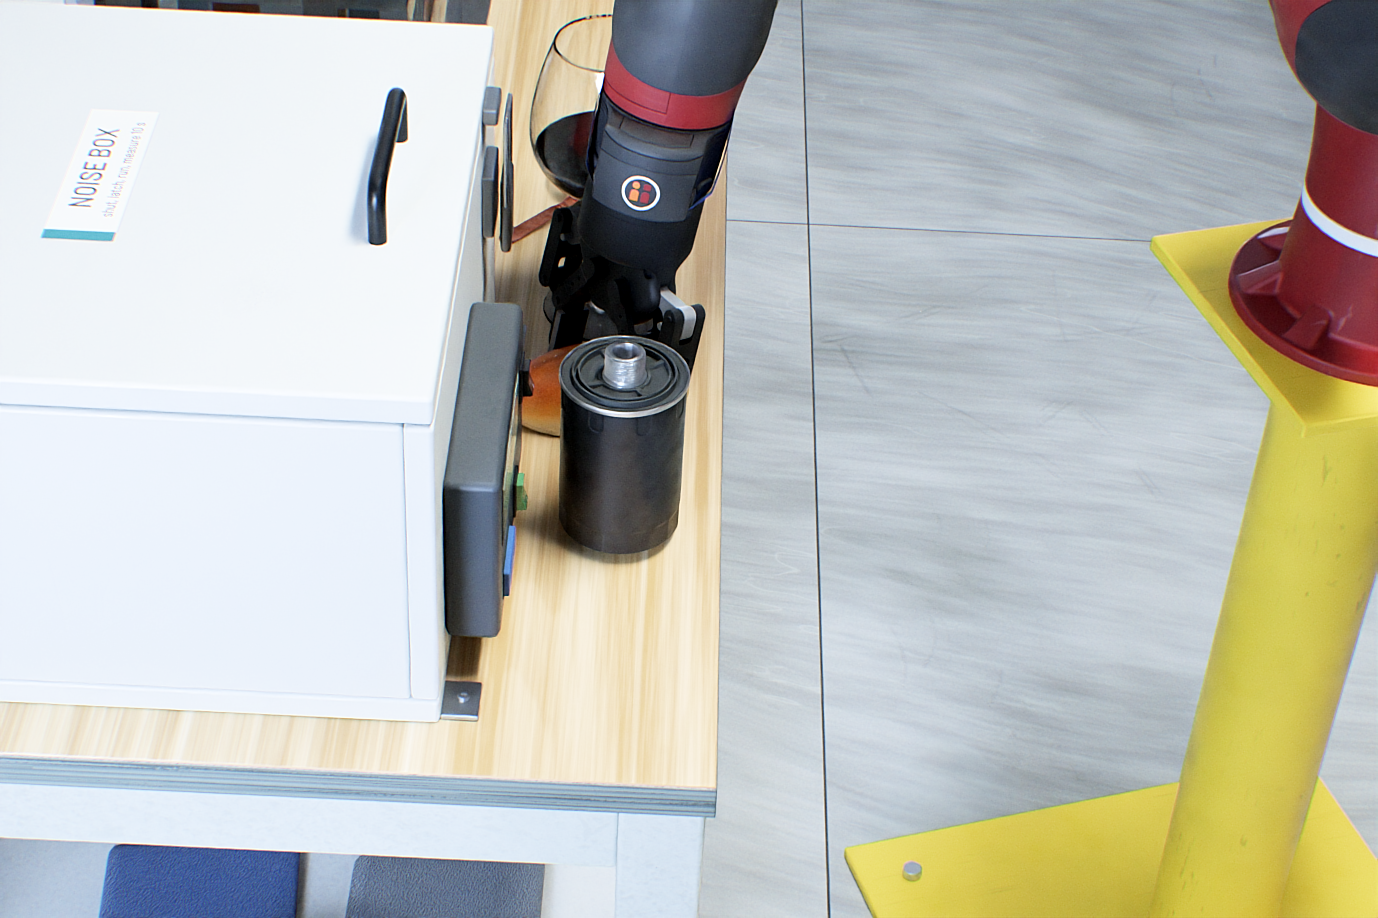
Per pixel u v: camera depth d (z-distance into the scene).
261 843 1.482
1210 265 1.864
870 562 2.787
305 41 1.591
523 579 1.557
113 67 1.556
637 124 1.518
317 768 1.425
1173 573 2.794
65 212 1.428
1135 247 3.302
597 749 1.446
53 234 1.410
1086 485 2.909
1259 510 1.936
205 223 1.426
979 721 2.598
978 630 2.707
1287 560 1.931
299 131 1.507
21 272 1.381
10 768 1.430
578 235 1.653
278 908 2.079
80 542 1.375
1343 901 2.410
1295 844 2.144
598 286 1.636
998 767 2.548
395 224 1.433
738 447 2.937
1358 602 1.960
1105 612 2.738
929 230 3.313
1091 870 2.427
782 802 2.497
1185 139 3.521
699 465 1.652
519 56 2.059
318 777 1.428
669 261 1.587
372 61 1.575
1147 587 2.774
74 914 2.087
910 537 2.823
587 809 1.439
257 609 1.403
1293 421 1.729
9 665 1.435
